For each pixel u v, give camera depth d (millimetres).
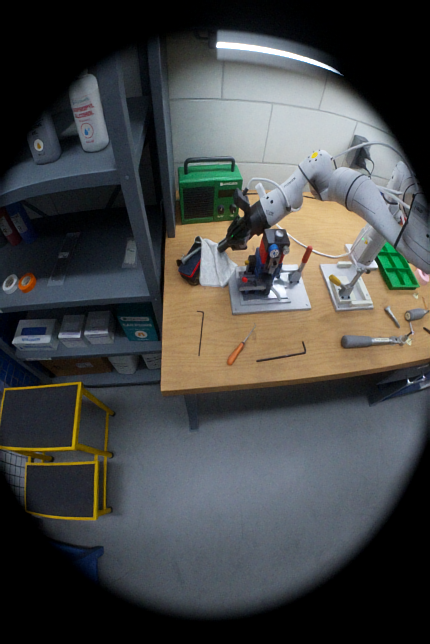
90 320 1045
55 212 966
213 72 648
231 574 1039
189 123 769
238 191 566
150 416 1404
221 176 751
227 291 716
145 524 1135
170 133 710
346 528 1129
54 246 863
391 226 369
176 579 1018
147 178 913
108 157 463
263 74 656
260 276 653
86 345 1070
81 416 1378
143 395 1461
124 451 1302
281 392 1504
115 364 1296
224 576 1034
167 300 692
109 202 962
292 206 559
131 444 1323
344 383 1543
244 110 747
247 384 585
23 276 765
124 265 823
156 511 1168
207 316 671
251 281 623
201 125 778
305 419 1426
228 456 1317
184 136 802
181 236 824
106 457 1191
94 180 449
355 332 665
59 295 753
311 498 1215
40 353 1051
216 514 1175
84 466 1036
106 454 1188
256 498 1216
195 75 651
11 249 857
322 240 850
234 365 604
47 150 437
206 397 1472
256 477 1268
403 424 1403
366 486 1233
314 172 496
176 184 948
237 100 720
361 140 773
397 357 630
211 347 625
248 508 1192
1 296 744
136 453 1302
